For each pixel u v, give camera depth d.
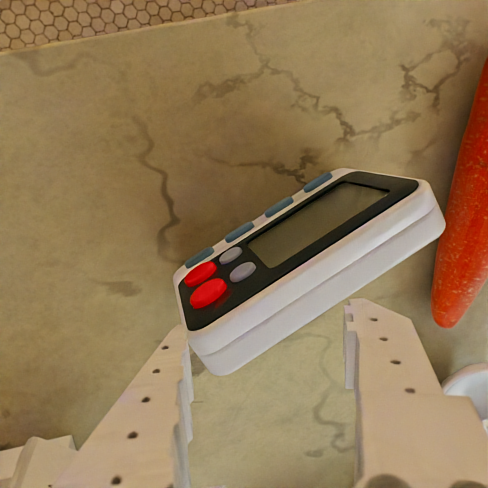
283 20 0.199
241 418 0.246
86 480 0.070
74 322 0.211
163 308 0.219
